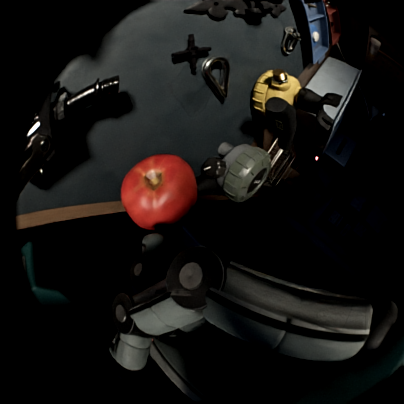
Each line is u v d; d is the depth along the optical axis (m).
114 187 0.089
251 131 0.205
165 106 0.083
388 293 0.810
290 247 1.423
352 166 0.980
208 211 1.816
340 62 0.157
